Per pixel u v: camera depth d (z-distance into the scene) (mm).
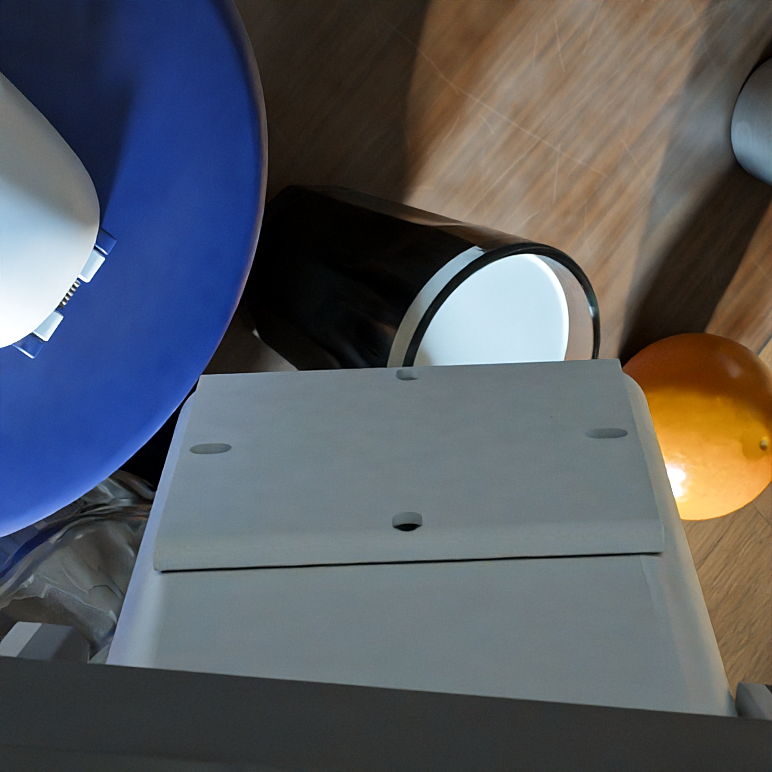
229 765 179
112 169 374
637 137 838
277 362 764
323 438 323
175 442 344
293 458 316
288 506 299
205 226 390
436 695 199
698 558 2151
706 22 839
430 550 289
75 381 385
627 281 863
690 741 193
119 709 189
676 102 844
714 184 875
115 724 185
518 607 275
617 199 843
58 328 378
